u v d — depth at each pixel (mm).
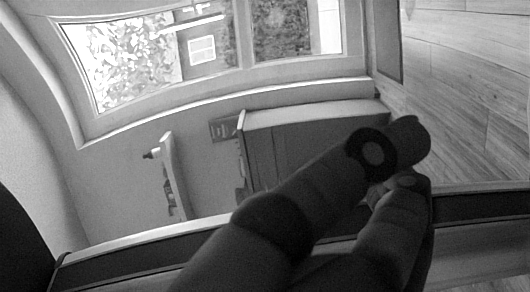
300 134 1834
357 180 94
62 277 339
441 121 1260
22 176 1483
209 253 77
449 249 351
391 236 97
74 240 2118
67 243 2008
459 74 1006
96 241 2387
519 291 978
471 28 811
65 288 326
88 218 2230
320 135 1858
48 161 1712
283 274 81
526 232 359
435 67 1159
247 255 77
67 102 1665
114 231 2378
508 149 878
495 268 379
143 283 326
